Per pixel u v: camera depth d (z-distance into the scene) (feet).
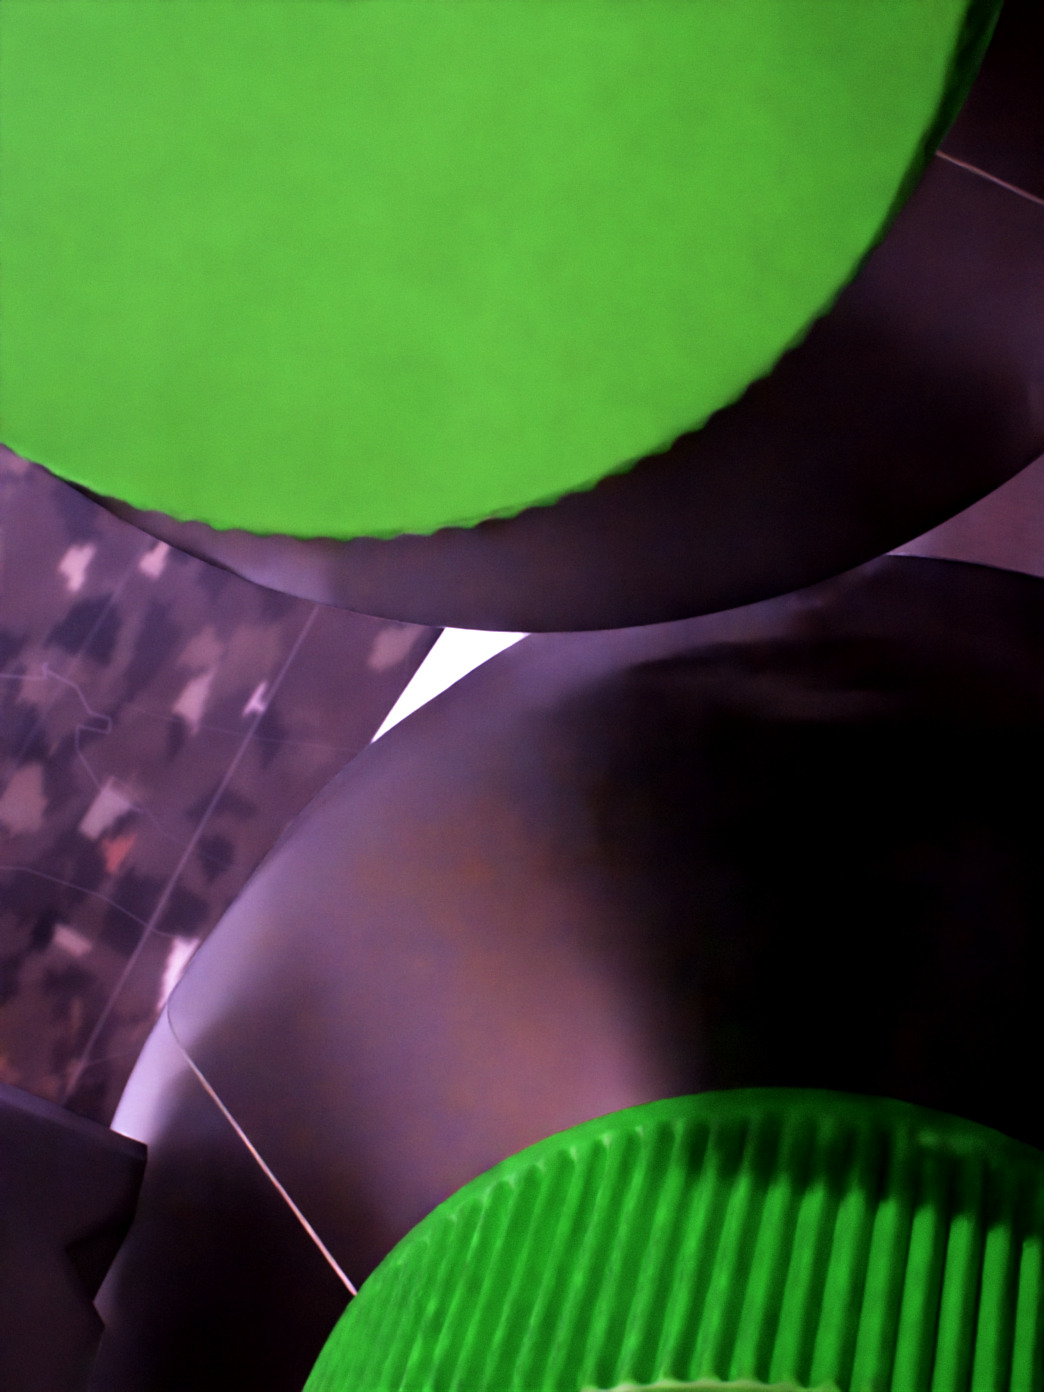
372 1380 0.314
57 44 0.269
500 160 0.267
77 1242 0.352
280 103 0.268
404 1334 0.317
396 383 0.271
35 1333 0.340
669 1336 0.292
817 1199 0.315
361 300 0.270
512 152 0.267
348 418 0.272
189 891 0.683
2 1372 0.334
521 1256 0.316
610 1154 0.331
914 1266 0.307
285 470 0.274
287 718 0.674
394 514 0.274
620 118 0.265
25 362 0.274
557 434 0.271
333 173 0.269
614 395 0.270
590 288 0.268
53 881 0.686
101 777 0.680
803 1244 0.307
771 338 0.268
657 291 0.268
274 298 0.271
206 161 0.269
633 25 0.264
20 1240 0.349
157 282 0.272
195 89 0.268
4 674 0.678
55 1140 0.362
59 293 0.273
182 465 0.275
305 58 0.267
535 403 0.271
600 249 0.268
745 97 0.264
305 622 0.669
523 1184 0.333
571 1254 0.314
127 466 0.275
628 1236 0.311
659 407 0.270
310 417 0.273
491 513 0.273
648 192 0.266
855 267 0.266
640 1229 0.314
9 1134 0.360
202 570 0.669
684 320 0.268
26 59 0.269
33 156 0.271
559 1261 0.312
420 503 0.273
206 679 0.674
